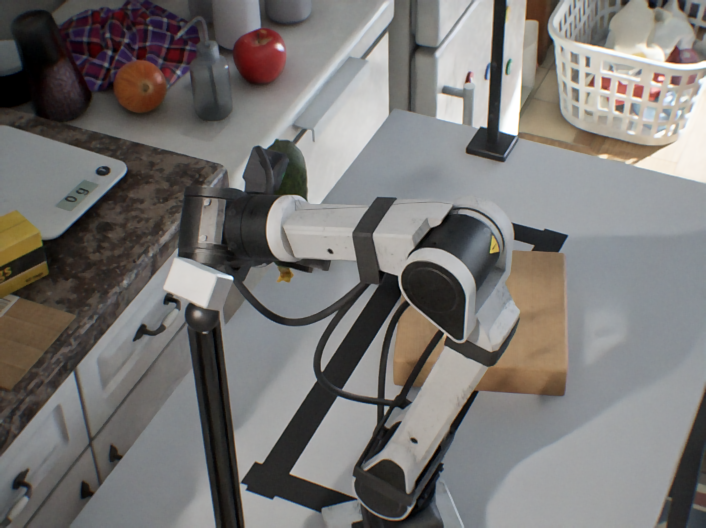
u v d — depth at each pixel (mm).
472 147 1870
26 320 1454
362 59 2012
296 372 1547
